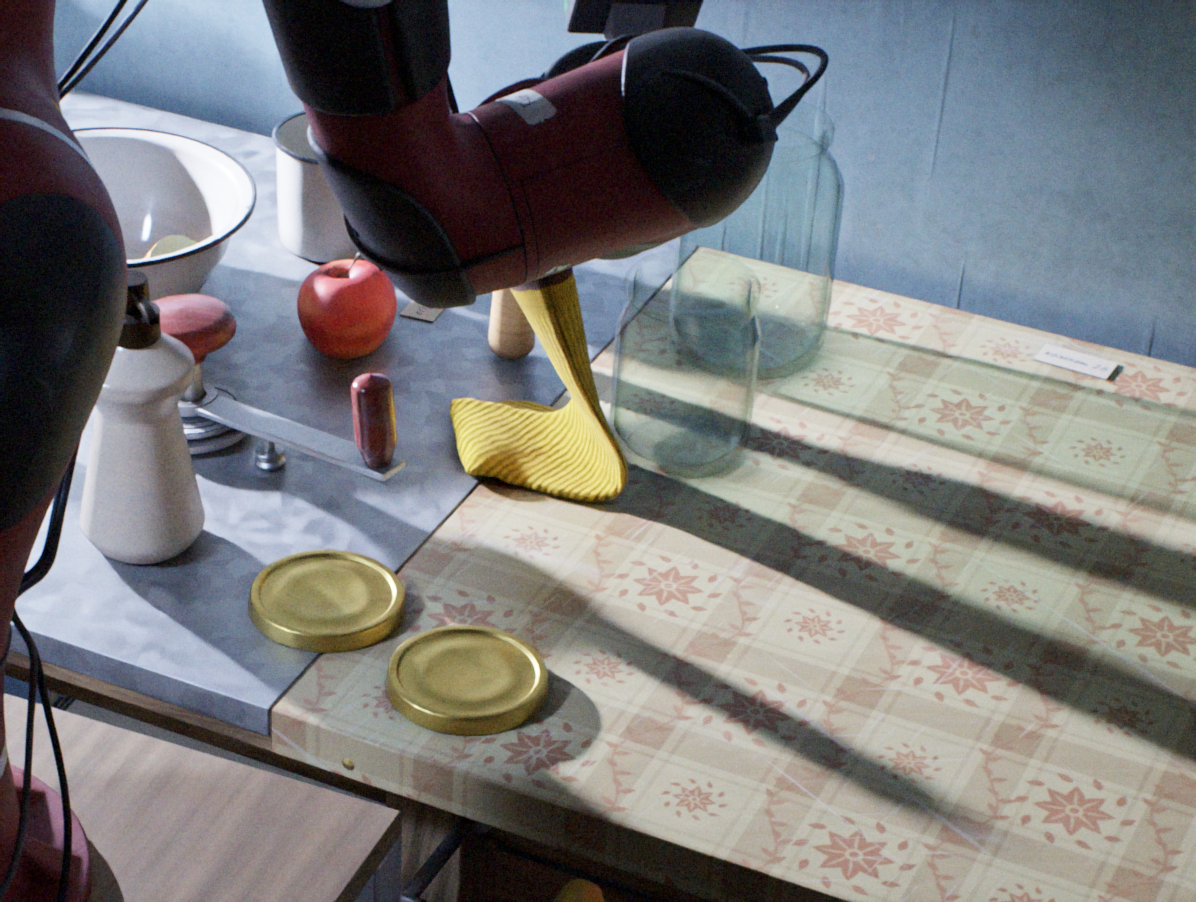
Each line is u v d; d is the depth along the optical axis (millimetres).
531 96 1297
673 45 1290
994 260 1906
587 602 1626
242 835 1442
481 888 1640
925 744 1525
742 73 1287
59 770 1359
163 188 1949
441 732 1525
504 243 1286
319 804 1463
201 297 1738
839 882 1432
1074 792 1494
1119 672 1581
